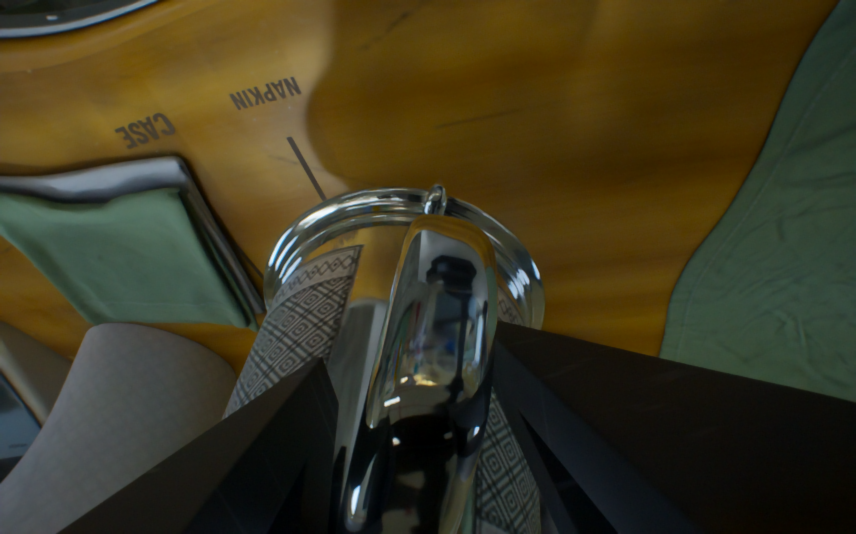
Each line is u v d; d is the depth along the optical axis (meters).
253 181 0.210
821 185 0.196
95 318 0.278
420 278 0.055
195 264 0.237
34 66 0.163
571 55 0.160
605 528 0.050
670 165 0.197
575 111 0.178
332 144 0.193
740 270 0.250
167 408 0.294
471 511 0.080
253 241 0.243
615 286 0.266
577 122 0.182
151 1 0.145
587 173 0.202
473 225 0.069
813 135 0.177
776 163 0.190
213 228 0.226
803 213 0.212
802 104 0.166
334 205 0.148
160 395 0.295
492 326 0.055
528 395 0.056
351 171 0.204
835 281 0.255
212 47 0.159
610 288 0.267
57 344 0.346
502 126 0.184
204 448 0.052
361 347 0.101
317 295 0.120
